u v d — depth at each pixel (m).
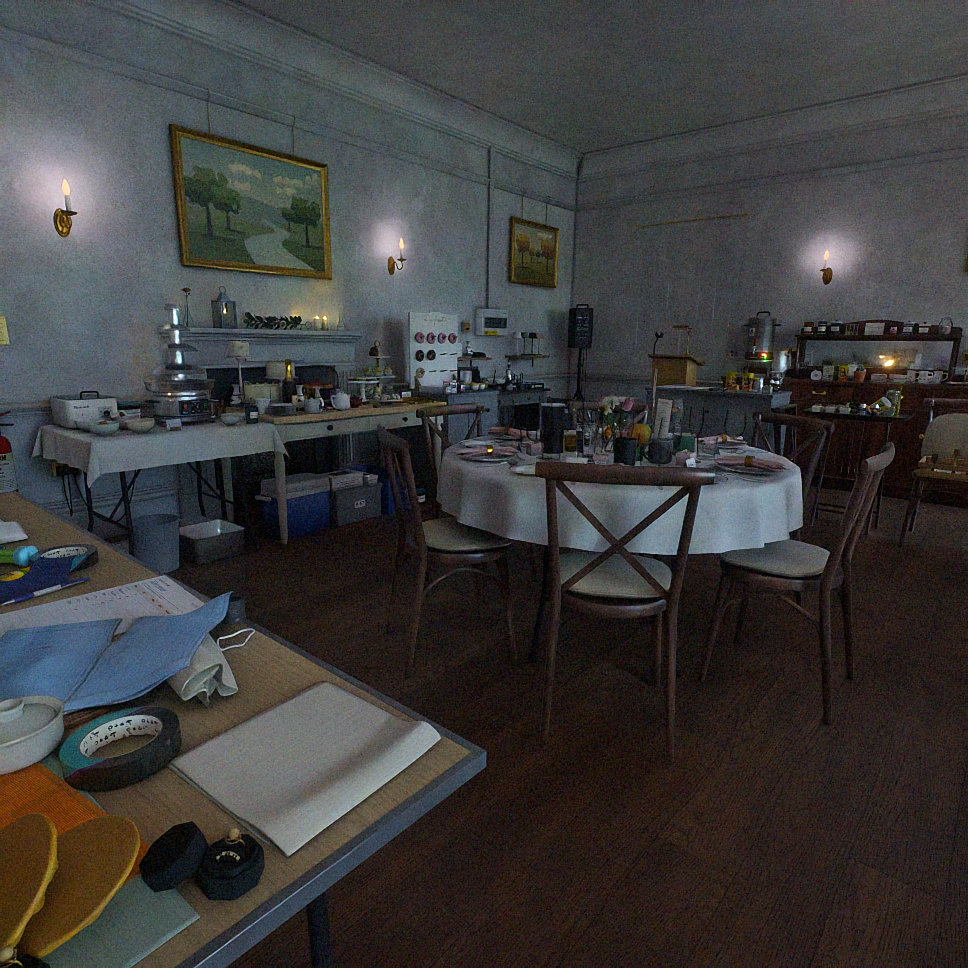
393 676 2.307
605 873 1.462
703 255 6.293
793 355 5.883
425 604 2.941
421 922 1.333
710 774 1.802
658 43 4.257
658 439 2.435
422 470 4.958
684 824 1.614
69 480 3.679
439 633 2.651
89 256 3.583
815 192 5.577
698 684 2.279
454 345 5.222
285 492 3.719
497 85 4.988
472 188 5.831
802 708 2.136
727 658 2.470
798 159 5.621
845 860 1.507
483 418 4.994
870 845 1.553
